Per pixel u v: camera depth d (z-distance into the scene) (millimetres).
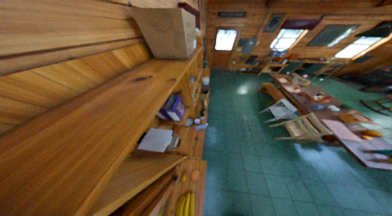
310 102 1671
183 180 686
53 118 192
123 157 145
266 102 2634
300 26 2671
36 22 189
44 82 201
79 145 150
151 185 274
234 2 2430
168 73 378
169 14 344
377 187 1255
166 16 350
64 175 120
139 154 558
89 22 267
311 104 1631
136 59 433
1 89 160
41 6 192
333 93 3027
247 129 1939
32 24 185
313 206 1116
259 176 1334
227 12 2610
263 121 2106
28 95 185
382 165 917
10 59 170
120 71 365
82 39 258
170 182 364
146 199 207
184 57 509
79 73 252
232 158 1512
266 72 3864
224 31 3054
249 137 1800
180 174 754
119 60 355
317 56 3450
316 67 3516
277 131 1909
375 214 1073
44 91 202
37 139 157
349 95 2947
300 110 2011
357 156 980
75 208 99
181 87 593
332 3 2265
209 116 2206
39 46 196
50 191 109
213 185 1254
